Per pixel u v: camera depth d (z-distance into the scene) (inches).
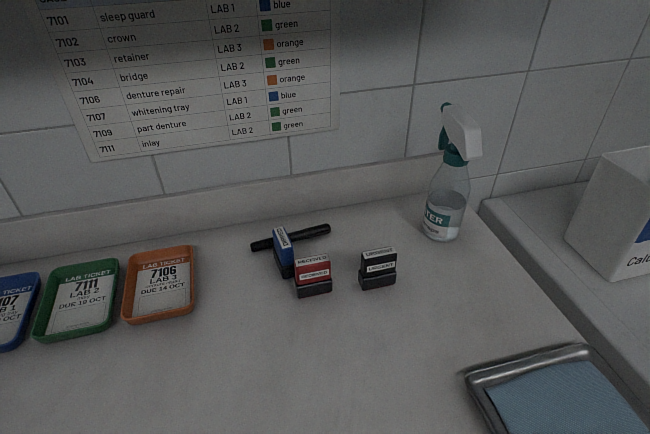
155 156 23.88
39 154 22.15
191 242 26.36
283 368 19.62
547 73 27.25
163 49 20.33
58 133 21.74
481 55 25.21
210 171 25.38
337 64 23.03
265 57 21.81
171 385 19.03
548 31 25.35
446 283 23.53
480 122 28.32
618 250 24.91
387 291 23.13
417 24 23.02
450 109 22.62
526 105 28.43
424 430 17.39
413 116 26.67
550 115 29.53
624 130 32.38
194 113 22.68
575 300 25.04
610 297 25.15
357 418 17.79
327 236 26.66
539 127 29.96
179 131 23.09
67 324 21.24
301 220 27.90
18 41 18.82
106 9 18.73
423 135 27.79
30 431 17.52
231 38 20.81
